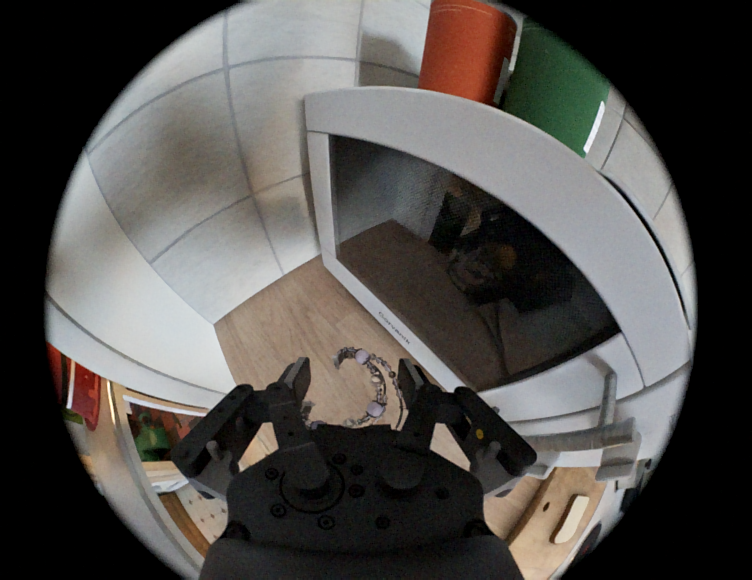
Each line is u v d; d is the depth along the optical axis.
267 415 0.080
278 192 0.194
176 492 0.414
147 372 0.158
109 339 0.084
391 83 0.148
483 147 0.055
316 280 0.302
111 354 0.087
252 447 0.788
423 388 0.093
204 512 0.421
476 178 0.068
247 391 0.077
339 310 0.277
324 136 0.119
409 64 0.125
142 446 0.410
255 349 0.234
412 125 0.070
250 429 0.073
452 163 0.071
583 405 0.063
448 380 0.195
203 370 0.283
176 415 0.746
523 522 0.095
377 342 0.256
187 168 0.093
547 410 0.093
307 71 0.091
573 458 0.073
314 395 0.213
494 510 0.128
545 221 0.053
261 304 0.271
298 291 0.289
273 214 0.211
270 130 0.128
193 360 0.249
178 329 0.195
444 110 0.054
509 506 0.126
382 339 0.259
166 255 0.128
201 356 0.262
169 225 0.113
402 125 0.074
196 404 0.291
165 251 0.125
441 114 0.056
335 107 0.090
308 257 0.316
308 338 0.251
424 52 0.055
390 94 0.062
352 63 0.102
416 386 0.100
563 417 0.081
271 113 0.113
